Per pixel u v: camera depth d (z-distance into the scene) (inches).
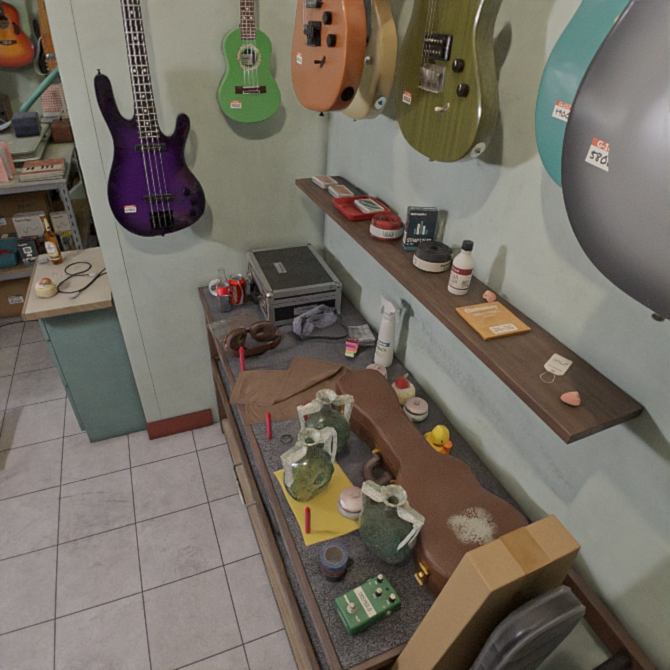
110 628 60.48
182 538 72.20
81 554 68.81
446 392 52.34
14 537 70.13
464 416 49.85
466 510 38.21
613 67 15.23
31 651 57.17
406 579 37.37
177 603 63.93
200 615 62.80
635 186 15.25
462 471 41.67
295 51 41.78
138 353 77.30
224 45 54.05
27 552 68.32
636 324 29.20
